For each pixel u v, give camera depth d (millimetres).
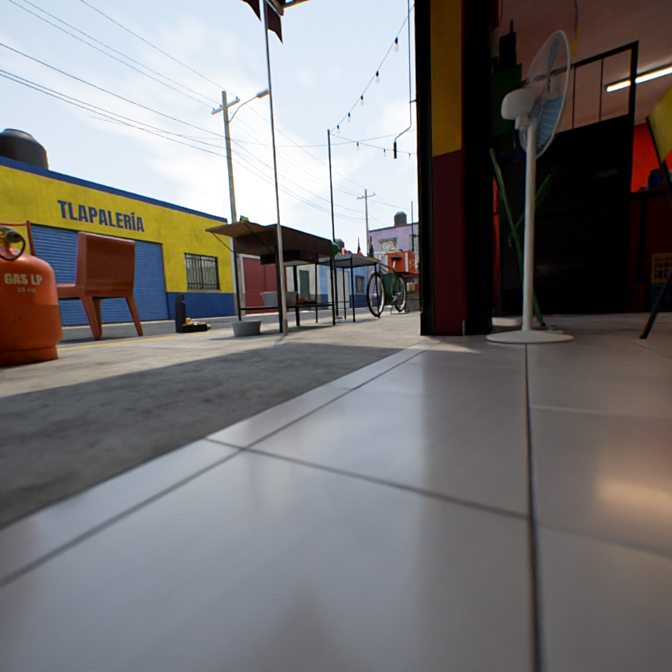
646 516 285
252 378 926
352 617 204
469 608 207
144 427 567
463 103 1689
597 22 3146
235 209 11194
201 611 214
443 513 298
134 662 186
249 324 2467
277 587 229
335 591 223
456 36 1628
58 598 231
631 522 278
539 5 2922
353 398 677
